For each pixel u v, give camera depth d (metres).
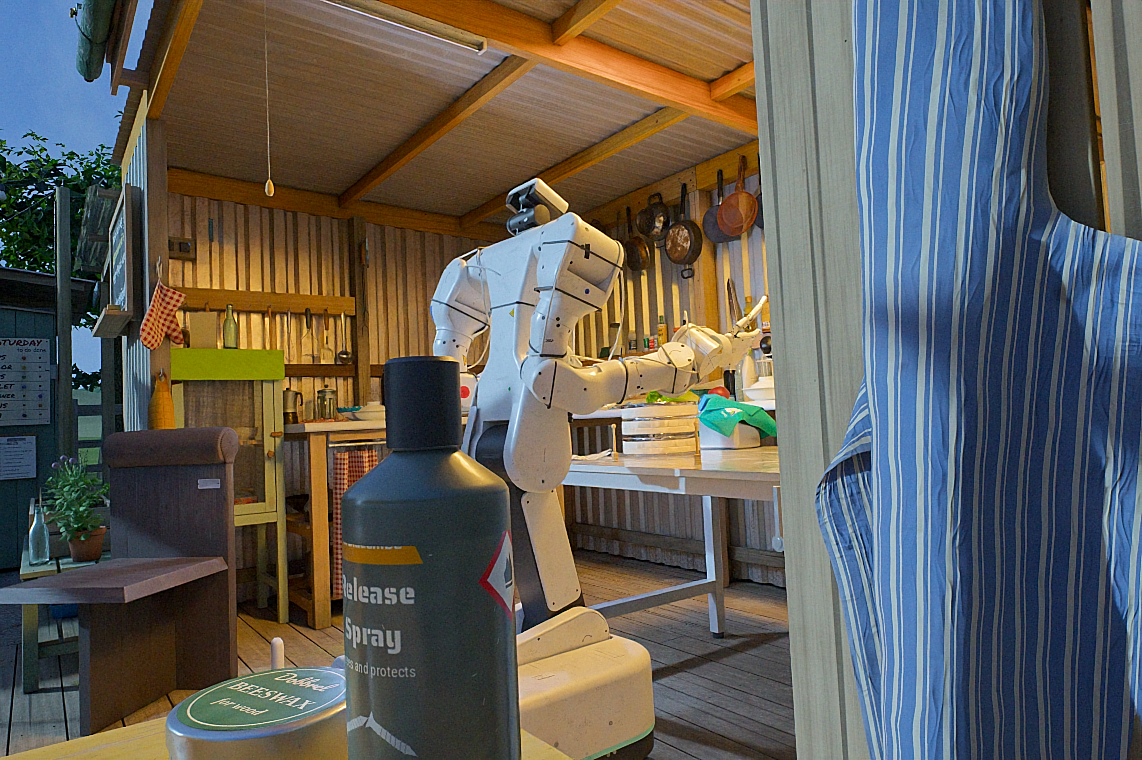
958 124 0.519
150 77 2.656
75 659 2.918
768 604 3.249
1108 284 0.491
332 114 3.133
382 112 3.116
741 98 2.989
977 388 0.501
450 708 0.256
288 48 2.591
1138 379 0.488
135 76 2.657
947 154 0.520
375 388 4.191
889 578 0.523
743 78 2.740
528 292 1.577
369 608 0.260
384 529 0.259
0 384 4.966
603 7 2.230
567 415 1.566
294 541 3.883
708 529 2.824
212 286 3.741
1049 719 0.507
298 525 3.336
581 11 2.296
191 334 3.285
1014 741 0.498
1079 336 0.509
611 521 4.499
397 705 0.255
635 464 1.992
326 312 3.964
